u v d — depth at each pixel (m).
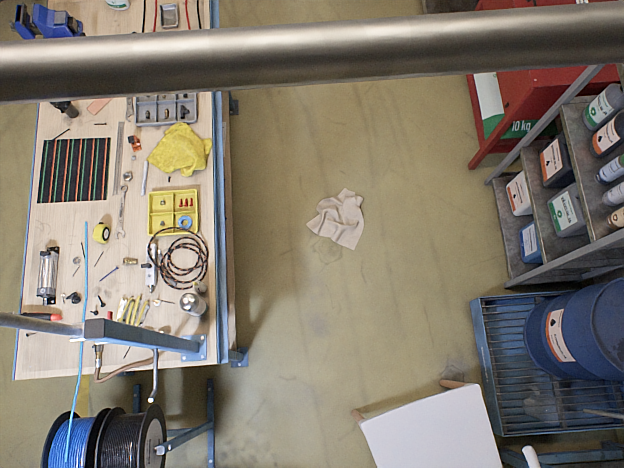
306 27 0.165
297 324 2.568
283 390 2.477
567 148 2.063
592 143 1.860
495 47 0.164
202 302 1.631
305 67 0.165
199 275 1.741
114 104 1.941
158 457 1.702
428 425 1.970
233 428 2.428
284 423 2.433
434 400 1.988
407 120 2.898
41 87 0.165
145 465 1.570
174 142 1.872
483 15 0.166
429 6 3.026
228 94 2.692
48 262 1.713
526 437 2.412
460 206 2.747
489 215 2.731
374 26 0.164
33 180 1.852
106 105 1.940
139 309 1.715
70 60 0.161
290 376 2.495
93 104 1.928
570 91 1.863
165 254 1.756
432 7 3.024
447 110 2.915
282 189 2.780
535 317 2.278
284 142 2.862
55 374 1.656
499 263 2.655
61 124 1.917
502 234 2.590
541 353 2.213
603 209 1.811
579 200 1.998
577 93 1.863
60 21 1.943
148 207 1.788
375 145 2.854
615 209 1.810
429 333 2.552
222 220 1.847
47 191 1.838
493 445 1.945
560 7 0.167
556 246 2.164
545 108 2.149
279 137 2.871
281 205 2.753
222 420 2.438
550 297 2.546
